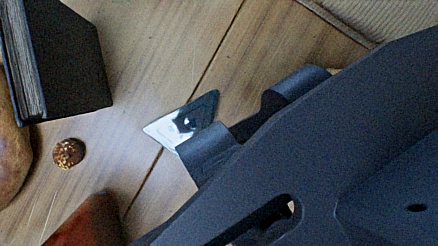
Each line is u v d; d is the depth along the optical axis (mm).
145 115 286
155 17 277
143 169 291
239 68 268
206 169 79
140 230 297
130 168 293
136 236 298
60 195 308
